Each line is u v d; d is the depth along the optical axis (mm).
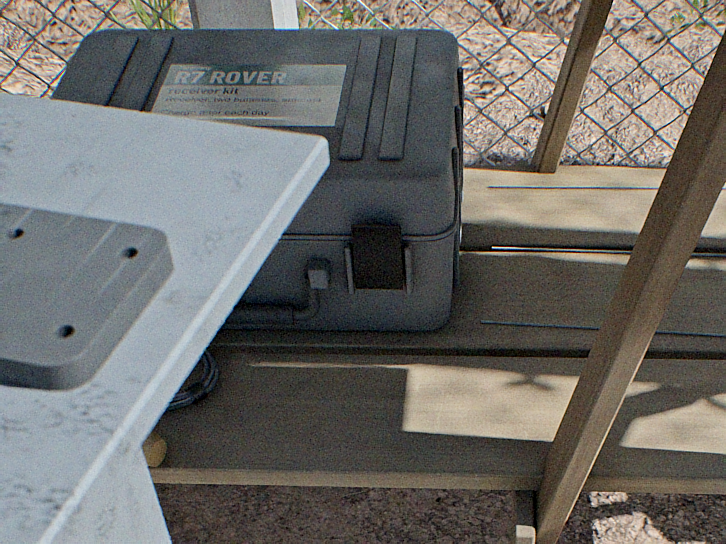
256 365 1046
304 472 955
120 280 332
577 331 1069
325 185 945
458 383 1023
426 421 990
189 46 1102
